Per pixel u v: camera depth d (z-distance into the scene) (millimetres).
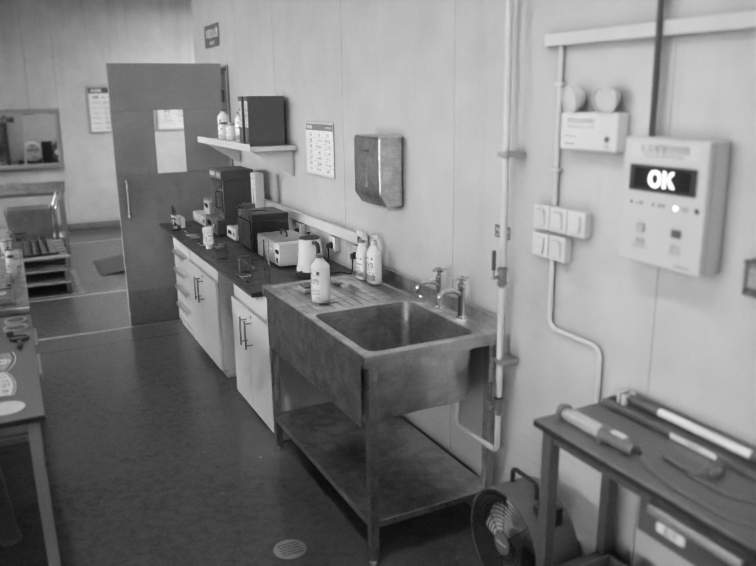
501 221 2727
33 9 9827
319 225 4487
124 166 5765
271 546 3057
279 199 5212
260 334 3955
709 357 2056
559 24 2433
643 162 2076
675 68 2037
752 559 1617
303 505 3367
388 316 3387
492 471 3095
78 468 3721
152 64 5694
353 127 3966
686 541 1786
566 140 2403
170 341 5688
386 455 3411
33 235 8165
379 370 2760
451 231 3205
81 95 10337
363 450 3462
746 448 1924
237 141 5294
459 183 3101
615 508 2437
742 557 1618
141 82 5686
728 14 1838
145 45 10578
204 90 5918
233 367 4925
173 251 5817
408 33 3323
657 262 2076
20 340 3170
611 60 2247
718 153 1889
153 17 10544
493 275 2763
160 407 4463
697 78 1976
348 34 3880
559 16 2428
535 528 2511
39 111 10221
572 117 2363
